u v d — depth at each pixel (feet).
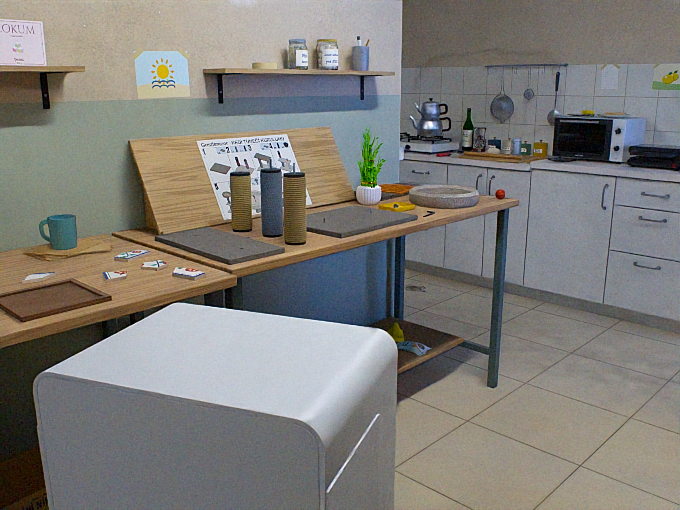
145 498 3.402
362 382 3.461
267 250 5.982
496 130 15.392
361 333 3.957
